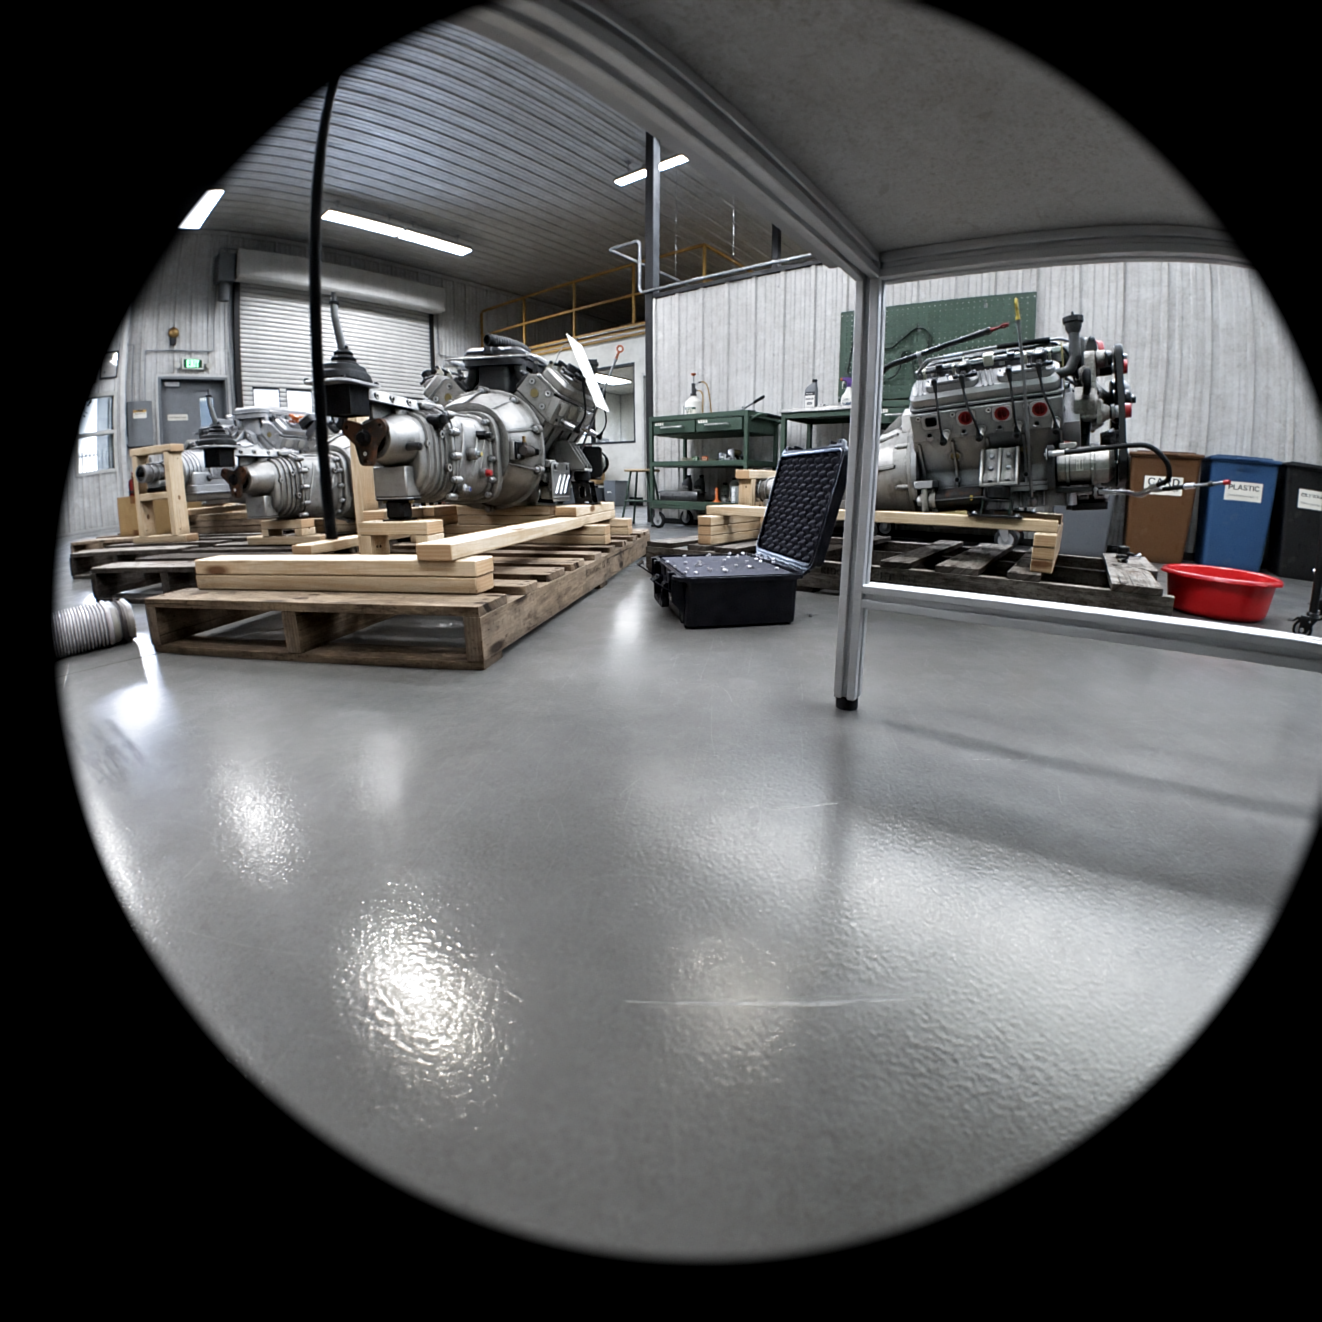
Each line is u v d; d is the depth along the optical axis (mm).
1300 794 621
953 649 1313
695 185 7323
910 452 1963
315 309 312
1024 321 3426
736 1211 256
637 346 9069
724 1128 307
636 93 389
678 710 949
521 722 896
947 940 457
